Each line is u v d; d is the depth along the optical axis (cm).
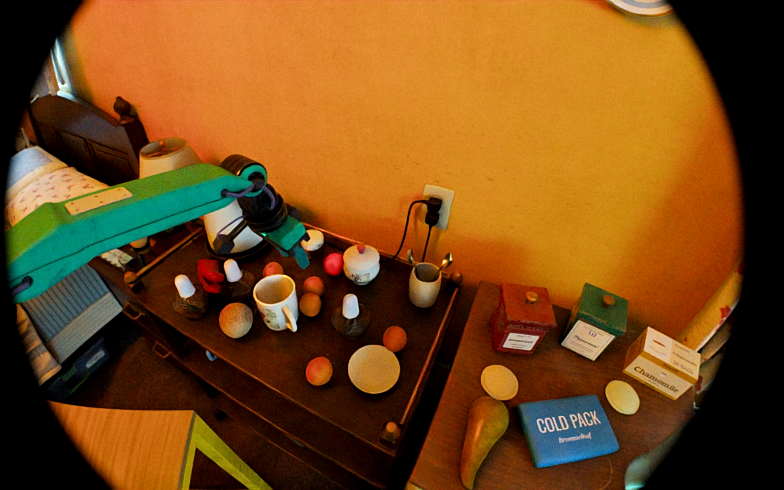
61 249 26.3
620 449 44.3
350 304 61.3
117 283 96.8
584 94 50.1
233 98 86.2
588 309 53.5
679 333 64.6
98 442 45.2
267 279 67.8
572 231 64.5
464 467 42.1
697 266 55.3
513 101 56.1
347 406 56.6
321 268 83.3
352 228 94.2
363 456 75.7
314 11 62.5
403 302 75.3
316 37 65.7
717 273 53.6
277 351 64.7
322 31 64.3
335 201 91.0
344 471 96.6
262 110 84.0
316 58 68.5
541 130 56.6
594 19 43.5
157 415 50.6
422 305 73.2
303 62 70.5
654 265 59.8
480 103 58.9
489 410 44.9
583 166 56.6
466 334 62.1
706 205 49.1
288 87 76.1
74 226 27.1
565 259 68.8
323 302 74.8
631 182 53.9
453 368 56.6
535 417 47.5
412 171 74.0
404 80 62.9
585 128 52.9
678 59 40.3
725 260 51.4
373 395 58.3
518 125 58.0
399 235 87.2
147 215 33.0
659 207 53.7
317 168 86.9
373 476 72.1
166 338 86.6
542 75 51.5
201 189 37.5
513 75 53.7
